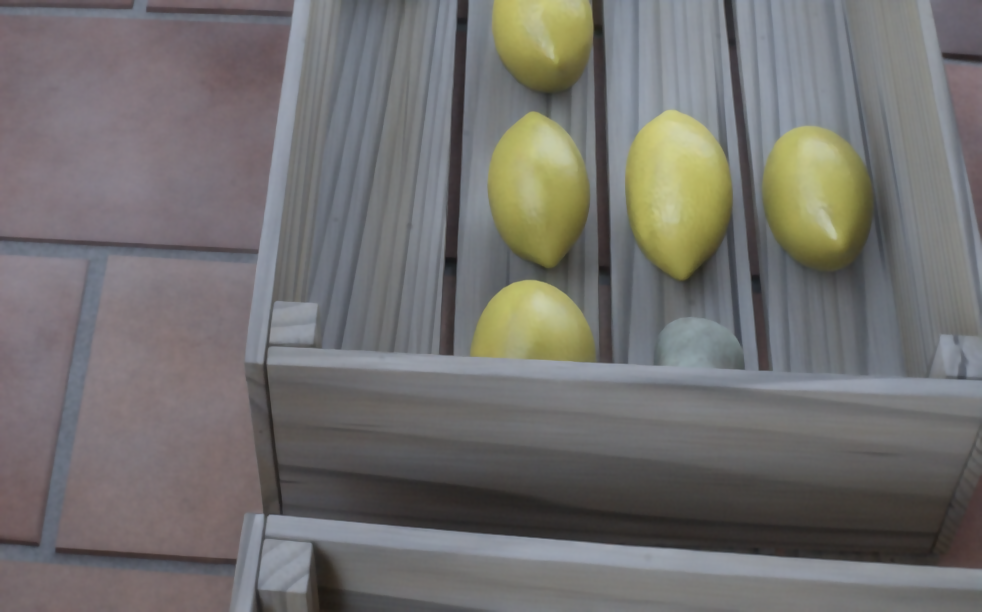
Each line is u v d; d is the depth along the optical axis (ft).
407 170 2.482
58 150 2.549
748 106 2.591
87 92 2.626
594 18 2.765
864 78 2.585
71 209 2.477
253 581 1.697
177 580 2.104
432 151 2.507
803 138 2.332
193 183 2.516
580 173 2.323
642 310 2.339
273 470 2.011
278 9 2.755
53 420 2.248
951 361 1.899
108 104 2.611
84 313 2.373
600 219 2.500
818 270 2.359
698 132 2.323
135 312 2.360
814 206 2.282
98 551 2.132
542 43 2.469
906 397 1.872
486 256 2.388
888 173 2.414
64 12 2.753
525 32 2.479
